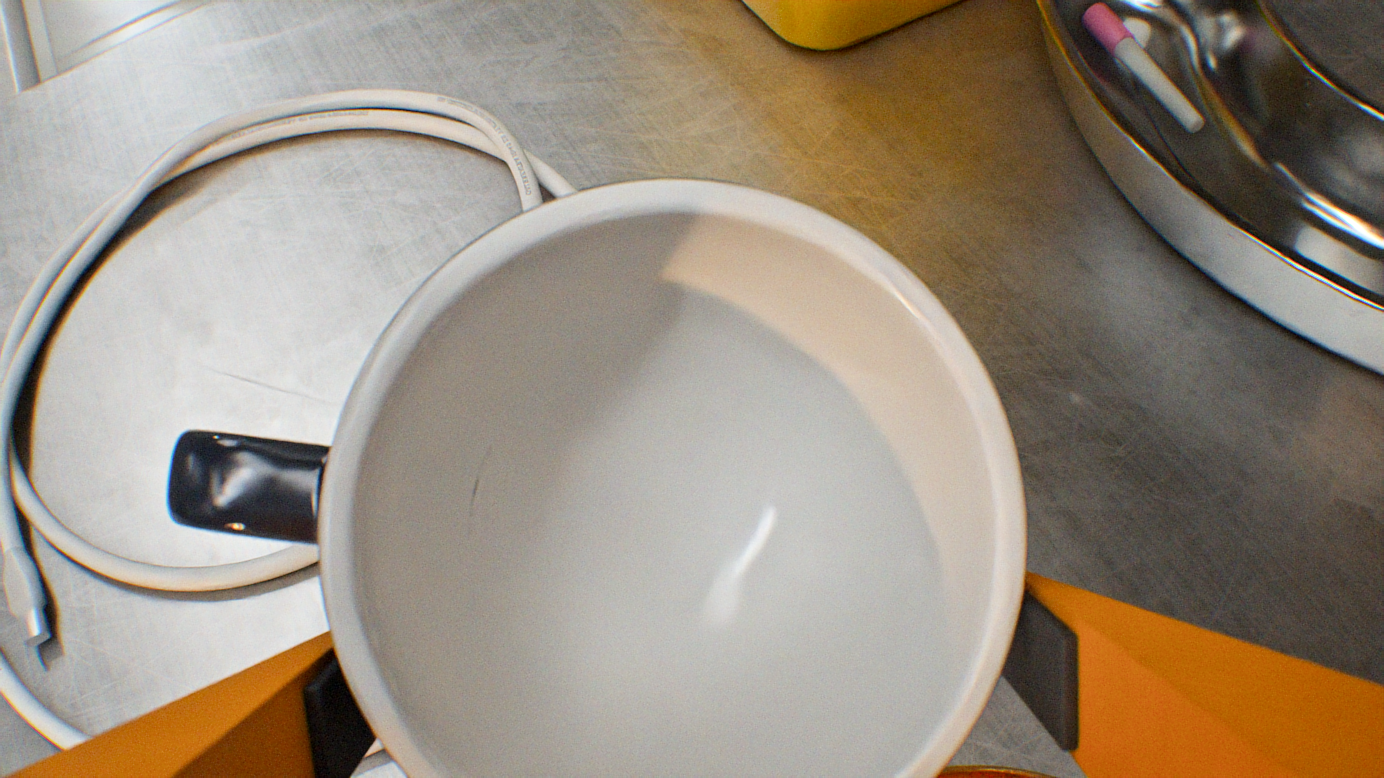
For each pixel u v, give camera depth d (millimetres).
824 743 167
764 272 166
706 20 456
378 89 443
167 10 588
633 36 455
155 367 387
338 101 443
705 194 147
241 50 478
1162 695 107
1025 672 151
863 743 160
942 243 384
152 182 425
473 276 142
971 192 395
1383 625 296
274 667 140
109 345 394
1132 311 362
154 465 364
